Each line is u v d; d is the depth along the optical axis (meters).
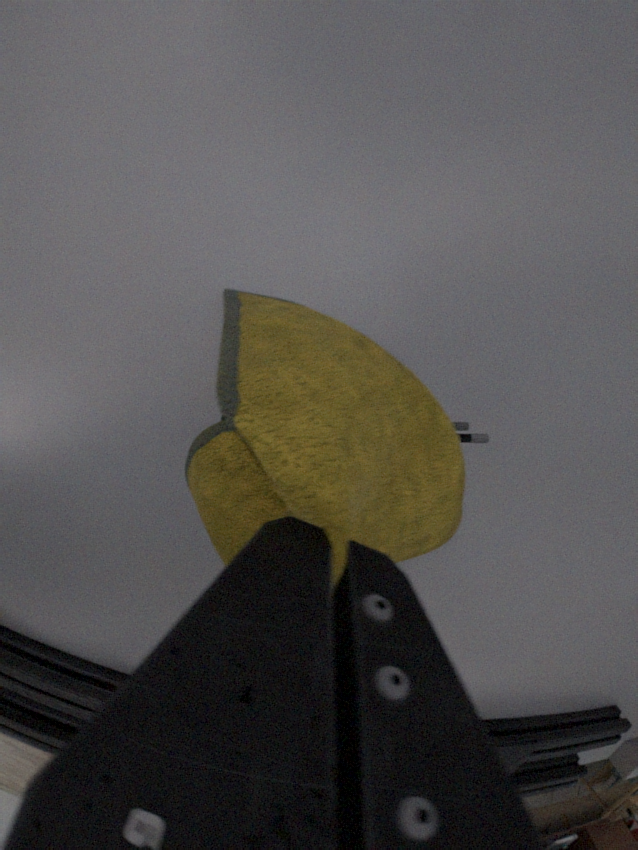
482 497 0.195
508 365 0.179
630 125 0.150
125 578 0.195
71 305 0.160
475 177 0.157
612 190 0.160
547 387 0.183
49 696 0.183
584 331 0.177
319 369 0.093
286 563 0.066
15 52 0.123
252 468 0.111
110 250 0.156
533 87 0.146
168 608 0.201
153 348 0.168
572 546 0.209
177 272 0.161
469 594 0.210
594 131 0.151
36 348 0.164
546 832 2.090
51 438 0.174
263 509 0.103
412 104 0.148
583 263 0.169
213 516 0.104
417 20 0.136
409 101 0.147
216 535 0.102
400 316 0.171
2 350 0.162
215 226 0.157
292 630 0.054
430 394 0.116
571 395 0.185
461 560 0.204
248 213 0.157
